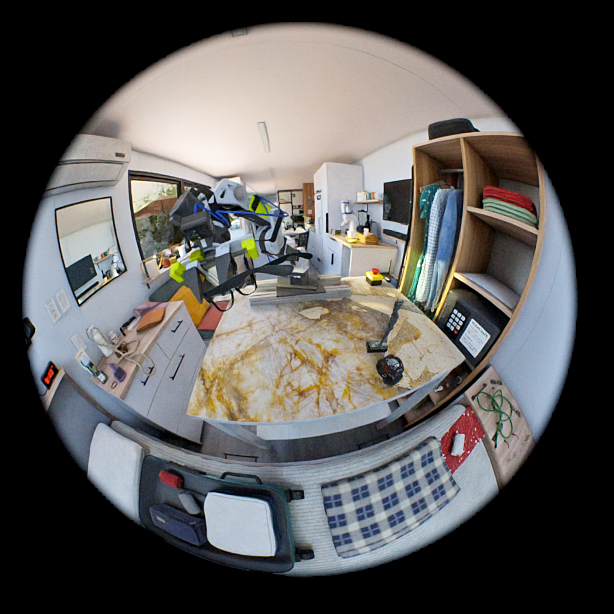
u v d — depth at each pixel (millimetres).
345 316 559
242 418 262
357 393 305
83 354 187
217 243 226
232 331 514
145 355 463
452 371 627
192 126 481
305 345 451
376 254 1438
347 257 1711
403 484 174
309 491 234
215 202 220
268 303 650
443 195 415
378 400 280
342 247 1646
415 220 636
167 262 1054
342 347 434
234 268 236
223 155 1216
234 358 411
